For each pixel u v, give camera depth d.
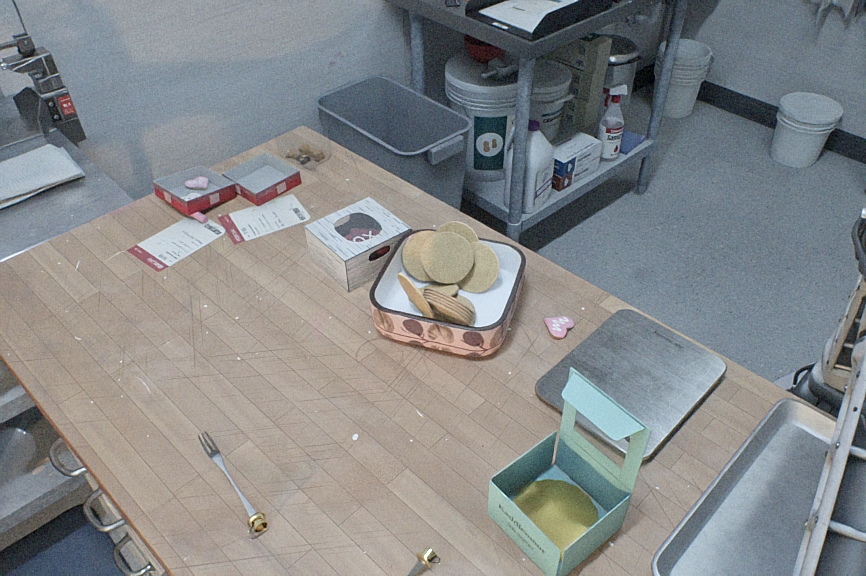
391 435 0.900
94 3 1.681
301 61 2.151
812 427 0.895
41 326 1.053
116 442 0.897
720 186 2.939
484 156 2.456
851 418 0.561
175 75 1.903
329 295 1.096
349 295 1.096
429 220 1.237
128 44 1.780
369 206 1.159
